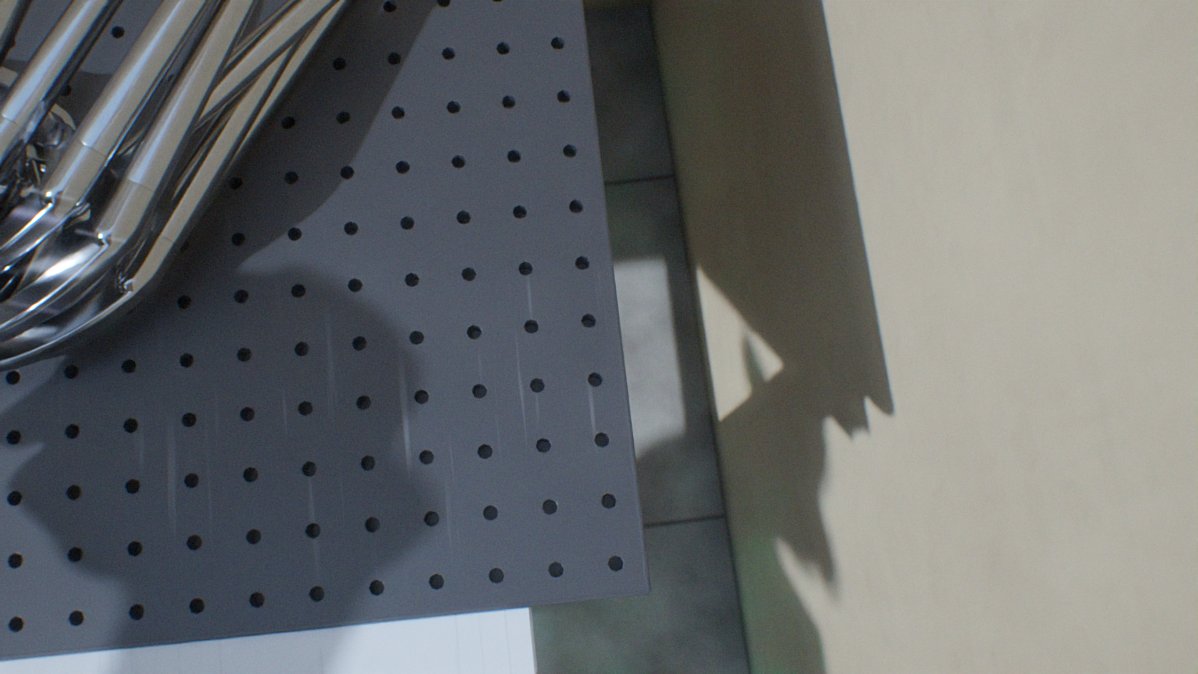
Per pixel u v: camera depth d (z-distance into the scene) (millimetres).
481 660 484
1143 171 380
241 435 500
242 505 494
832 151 727
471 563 489
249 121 498
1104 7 392
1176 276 368
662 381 1331
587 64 532
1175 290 370
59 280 447
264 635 487
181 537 492
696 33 1137
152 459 498
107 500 495
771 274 937
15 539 492
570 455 497
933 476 614
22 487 496
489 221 518
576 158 523
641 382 1331
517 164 523
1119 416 414
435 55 533
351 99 530
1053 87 433
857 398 737
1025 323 481
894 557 699
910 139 588
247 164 524
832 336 778
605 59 1408
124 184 444
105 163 442
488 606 485
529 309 510
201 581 488
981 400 537
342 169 525
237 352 507
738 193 1028
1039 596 500
